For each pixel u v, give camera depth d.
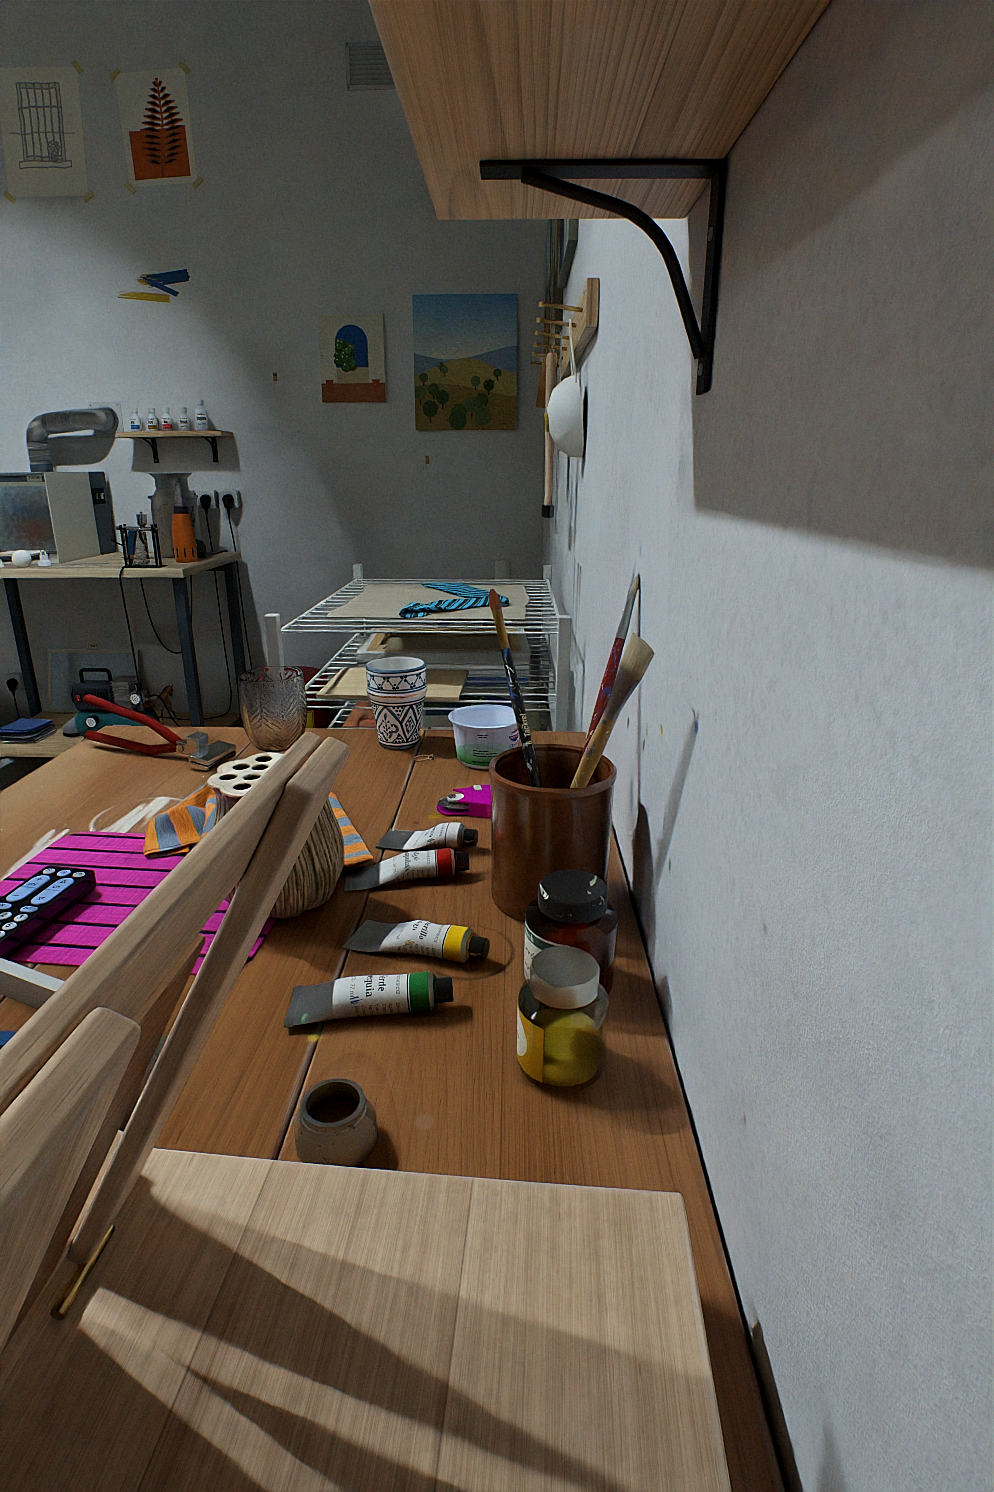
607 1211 0.309
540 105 0.321
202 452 2.903
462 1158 0.397
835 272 0.248
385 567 3.022
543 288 2.671
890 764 0.211
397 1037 0.484
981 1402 0.160
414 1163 0.394
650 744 0.585
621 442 0.764
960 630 0.178
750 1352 0.317
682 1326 0.265
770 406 0.314
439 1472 0.224
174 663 3.190
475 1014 0.505
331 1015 0.489
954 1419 0.169
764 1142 0.308
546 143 0.360
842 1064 0.237
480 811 0.790
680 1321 0.267
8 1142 0.094
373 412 2.832
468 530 2.962
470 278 2.670
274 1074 0.453
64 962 0.553
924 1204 0.187
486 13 0.254
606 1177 0.386
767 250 0.317
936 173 0.186
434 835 0.719
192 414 2.858
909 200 0.200
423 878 0.667
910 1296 0.192
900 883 0.204
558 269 1.659
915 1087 0.193
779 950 0.297
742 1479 0.263
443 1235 0.299
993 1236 0.159
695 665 0.443
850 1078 0.231
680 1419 0.237
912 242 0.198
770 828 0.310
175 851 0.712
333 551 3.009
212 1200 0.313
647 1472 0.224
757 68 0.288
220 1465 0.225
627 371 0.726
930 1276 0.183
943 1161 0.179
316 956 0.565
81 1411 0.238
